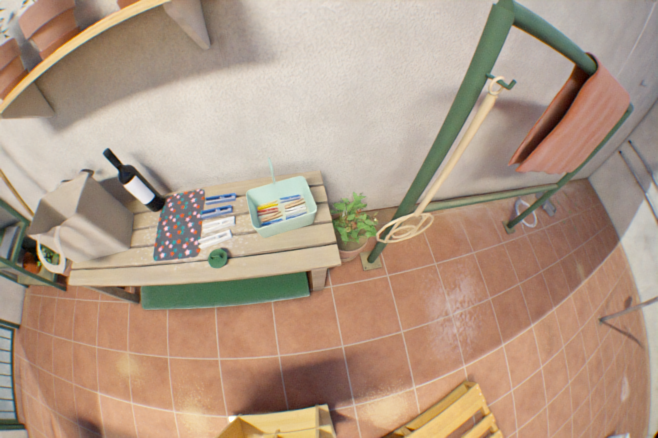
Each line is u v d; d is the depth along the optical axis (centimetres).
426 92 64.7
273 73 53.3
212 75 49.3
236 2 34.5
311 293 105.4
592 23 25.2
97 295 93.6
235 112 61.5
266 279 99.1
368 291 106.2
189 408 71.0
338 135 77.6
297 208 75.4
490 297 101.9
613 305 82.5
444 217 128.7
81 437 40.1
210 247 68.7
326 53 50.6
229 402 75.6
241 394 78.4
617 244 114.2
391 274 110.6
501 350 85.4
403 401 77.5
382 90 63.1
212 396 76.2
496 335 90.2
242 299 96.1
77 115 41.3
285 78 55.3
